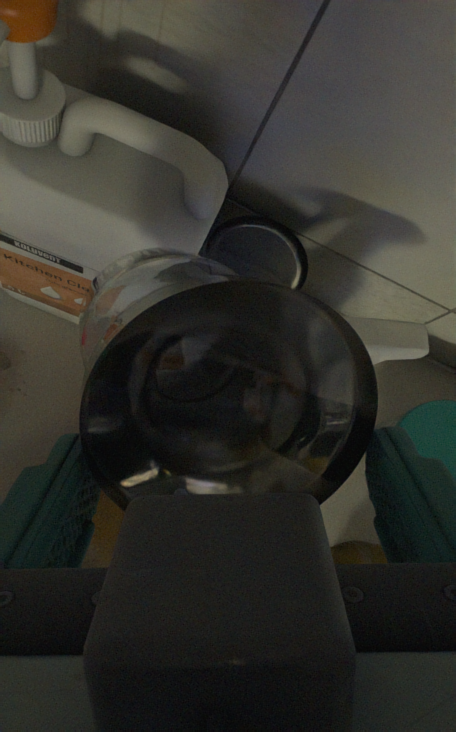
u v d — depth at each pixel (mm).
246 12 353
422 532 133
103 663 66
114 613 71
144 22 392
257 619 70
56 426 562
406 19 319
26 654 94
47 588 105
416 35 325
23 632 96
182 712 68
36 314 585
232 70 400
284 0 336
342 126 408
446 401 572
